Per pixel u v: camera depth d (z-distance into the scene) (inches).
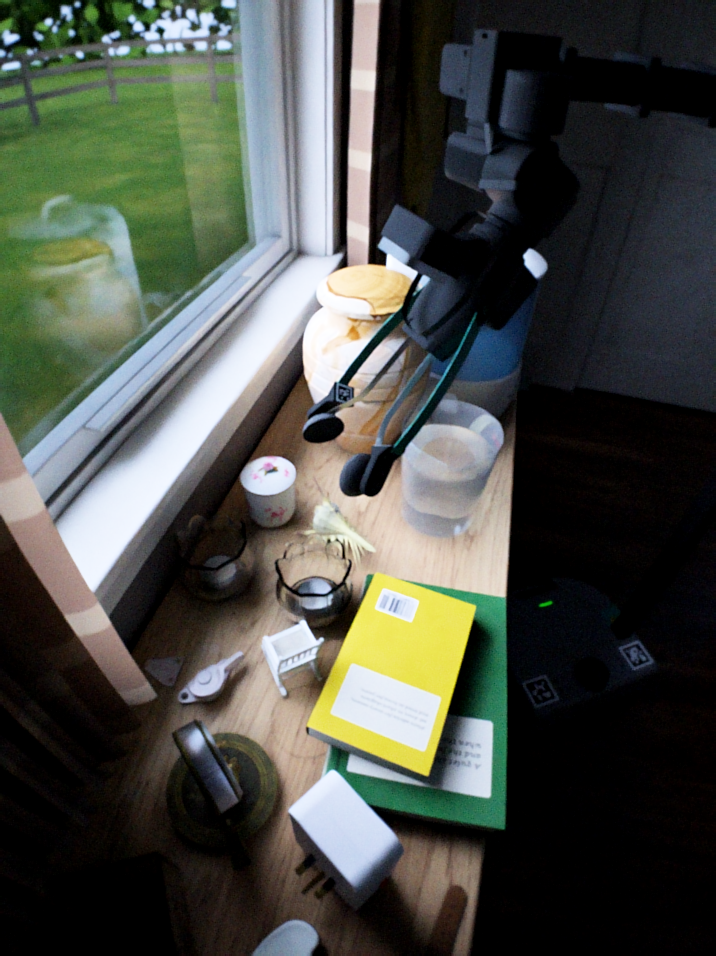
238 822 16.76
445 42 50.18
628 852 38.29
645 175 64.55
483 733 18.32
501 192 14.18
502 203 14.59
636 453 75.65
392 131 37.31
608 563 60.65
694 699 47.94
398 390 26.83
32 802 12.91
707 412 83.85
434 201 73.40
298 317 32.63
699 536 36.88
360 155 33.14
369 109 30.83
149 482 21.24
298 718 20.00
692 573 59.40
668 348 78.75
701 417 82.74
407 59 54.52
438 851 16.55
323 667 21.60
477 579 24.97
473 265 14.93
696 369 79.32
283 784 18.18
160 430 23.79
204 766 14.71
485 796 16.71
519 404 84.37
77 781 14.74
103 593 17.88
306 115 33.51
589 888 36.51
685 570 59.75
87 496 20.62
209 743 15.14
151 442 23.15
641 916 34.50
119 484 21.15
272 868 16.13
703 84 16.15
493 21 57.25
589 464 73.70
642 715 47.03
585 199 67.63
